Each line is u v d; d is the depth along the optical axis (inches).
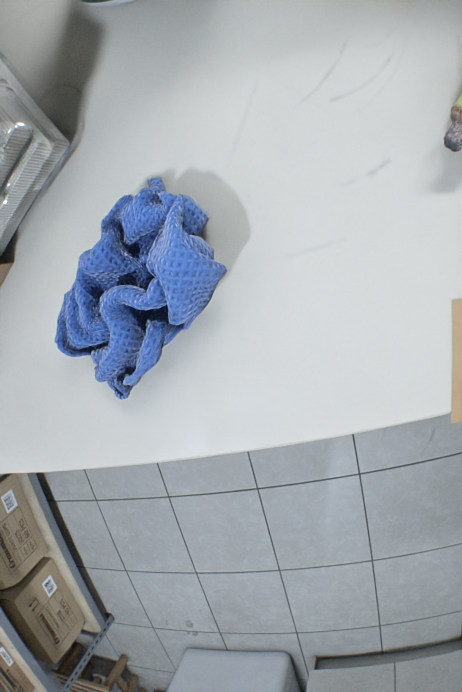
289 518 49.73
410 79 6.64
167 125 8.07
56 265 9.50
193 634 59.70
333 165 7.43
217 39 7.39
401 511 45.62
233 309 8.57
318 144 7.41
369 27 6.59
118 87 8.14
